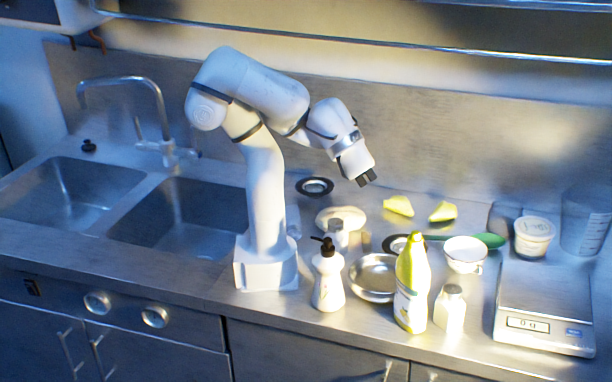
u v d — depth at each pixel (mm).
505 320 1295
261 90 1171
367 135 1710
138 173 1896
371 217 1663
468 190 1704
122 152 1971
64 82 1952
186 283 1450
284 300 1397
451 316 1282
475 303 1382
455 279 1450
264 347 1465
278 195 1315
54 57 1911
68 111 2013
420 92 1593
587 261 1499
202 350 1548
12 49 1963
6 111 2119
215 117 1201
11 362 1867
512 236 1585
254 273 1395
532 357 1253
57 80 1957
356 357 1382
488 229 1599
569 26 1414
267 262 1387
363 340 1316
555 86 1494
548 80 1491
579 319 1284
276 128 1256
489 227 1594
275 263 1384
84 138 2049
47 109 2055
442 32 1507
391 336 1302
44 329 1716
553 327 1277
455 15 1476
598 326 1322
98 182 1973
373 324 1332
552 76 1483
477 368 1254
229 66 1148
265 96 1177
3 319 1751
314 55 1644
